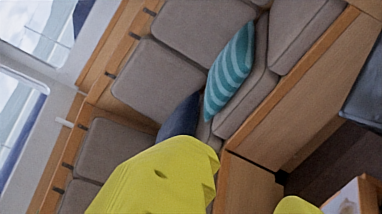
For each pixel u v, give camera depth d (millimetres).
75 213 2899
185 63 3082
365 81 1725
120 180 73
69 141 3255
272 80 2544
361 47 2341
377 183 1624
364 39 2316
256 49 2712
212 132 2846
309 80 2479
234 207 2607
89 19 3564
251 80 2583
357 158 2423
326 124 2675
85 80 3656
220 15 2856
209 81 2772
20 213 3019
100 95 3434
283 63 2463
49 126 3442
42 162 3269
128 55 3240
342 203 1606
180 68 3095
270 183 2810
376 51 1747
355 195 1569
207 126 2883
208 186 83
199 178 83
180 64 3082
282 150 2757
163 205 72
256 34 2804
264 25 2785
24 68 3621
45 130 3411
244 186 2716
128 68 3179
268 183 2804
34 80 3610
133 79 3210
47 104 3535
